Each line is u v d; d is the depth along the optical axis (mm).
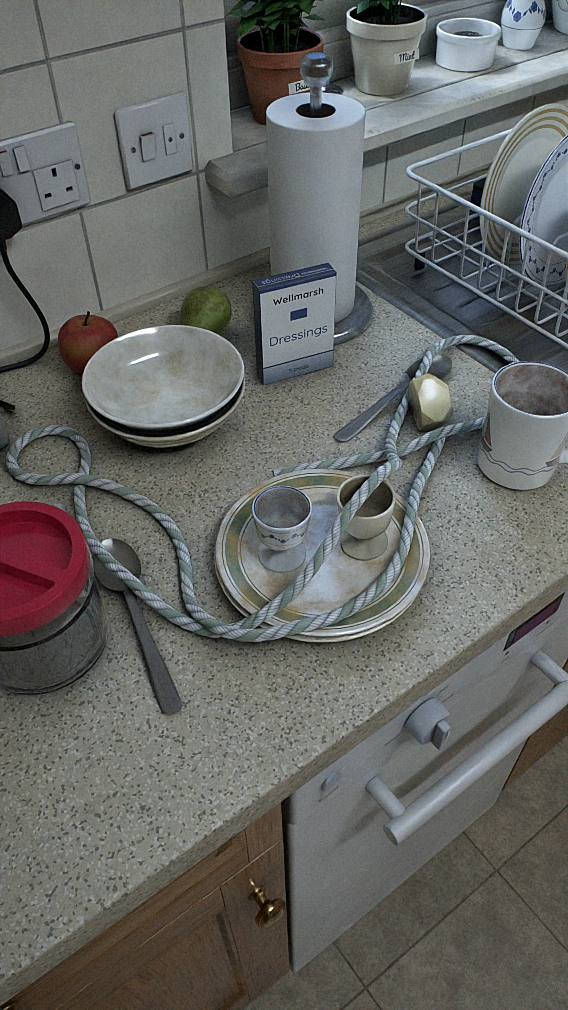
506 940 1278
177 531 690
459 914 1307
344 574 650
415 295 955
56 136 758
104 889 496
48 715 580
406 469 753
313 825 725
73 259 858
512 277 993
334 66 1038
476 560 676
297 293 775
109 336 822
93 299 905
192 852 522
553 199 860
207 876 639
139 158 824
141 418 767
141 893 511
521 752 1189
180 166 860
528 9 1091
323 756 566
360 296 937
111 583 658
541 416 659
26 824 525
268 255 1014
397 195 1107
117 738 567
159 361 813
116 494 735
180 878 602
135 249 899
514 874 1349
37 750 561
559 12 1165
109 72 758
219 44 809
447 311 942
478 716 860
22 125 738
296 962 1103
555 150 805
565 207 880
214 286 979
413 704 670
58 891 496
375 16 1013
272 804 562
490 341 871
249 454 770
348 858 897
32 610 512
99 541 695
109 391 777
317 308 798
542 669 836
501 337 905
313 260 831
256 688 594
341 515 605
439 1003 1218
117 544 684
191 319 864
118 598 653
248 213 966
